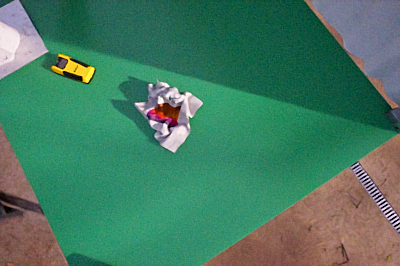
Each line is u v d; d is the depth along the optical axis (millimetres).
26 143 917
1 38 915
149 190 869
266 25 959
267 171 864
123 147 899
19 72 968
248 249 1589
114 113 923
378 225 1583
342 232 1585
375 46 835
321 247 1575
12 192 1716
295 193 847
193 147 889
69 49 976
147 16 986
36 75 962
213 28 965
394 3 692
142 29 977
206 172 872
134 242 842
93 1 1008
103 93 938
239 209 846
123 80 944
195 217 848
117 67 954
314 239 1584
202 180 868
